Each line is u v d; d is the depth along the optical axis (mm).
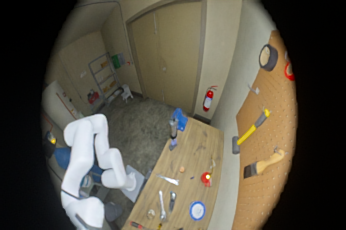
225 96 946
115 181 279
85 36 1133
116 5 847
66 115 774
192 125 836
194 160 609
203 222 300
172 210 374
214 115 1442
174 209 392
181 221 332
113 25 1273
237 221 119
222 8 444
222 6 427
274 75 118
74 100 1475
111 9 888
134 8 870
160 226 292
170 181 520
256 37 213
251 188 147
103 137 320
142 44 1522
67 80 1061
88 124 192
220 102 1175
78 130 149
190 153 652
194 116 1941
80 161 117
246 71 405
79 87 1573
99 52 1900
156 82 2106
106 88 2546
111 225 532
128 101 2773
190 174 543
